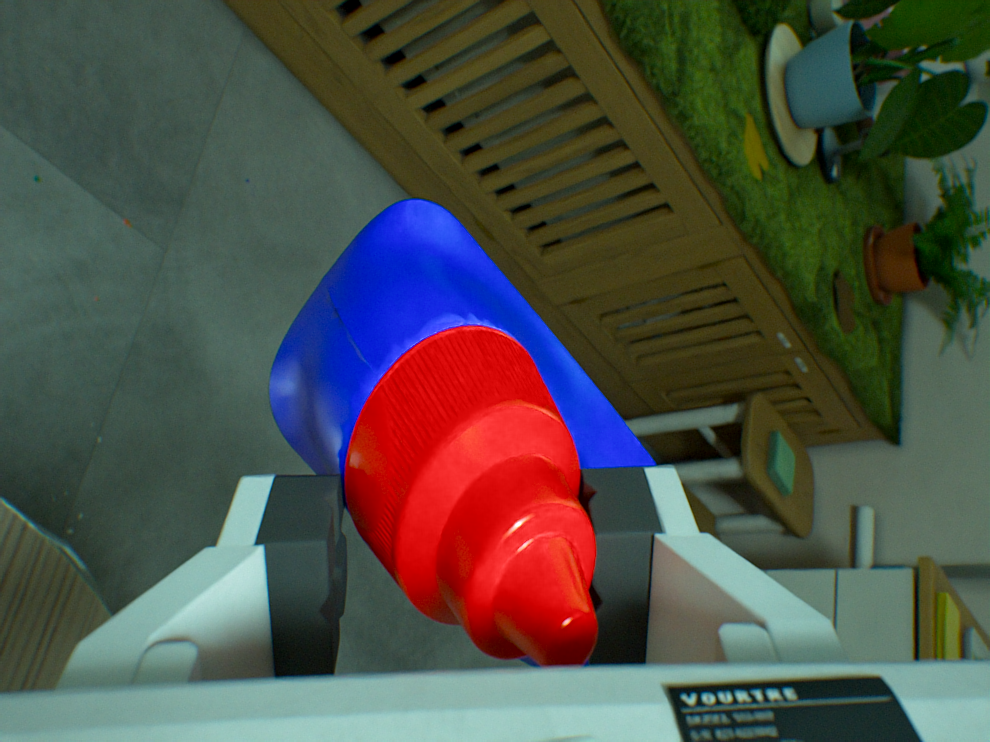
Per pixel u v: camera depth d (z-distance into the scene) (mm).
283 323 1640
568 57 1517
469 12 1654
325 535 120
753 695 84
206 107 1570
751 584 111
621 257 1909
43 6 1377
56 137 1368
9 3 1341
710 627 114
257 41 1669
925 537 2086
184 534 1451
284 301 1647
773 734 81
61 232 1357
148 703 84
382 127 1776
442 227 158
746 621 108
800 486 2206
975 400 2133
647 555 122
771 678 87
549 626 109
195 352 1500
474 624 115
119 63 1458
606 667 89
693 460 2576
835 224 2001
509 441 120
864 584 1689
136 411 1413
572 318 2140
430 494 118
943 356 2223
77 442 1340
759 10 1697
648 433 2281
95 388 1369
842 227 2032
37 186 1339
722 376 2181
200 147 1552
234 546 118
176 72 1534
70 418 1336
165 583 111
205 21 1589
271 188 1654
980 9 1604
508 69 1740
